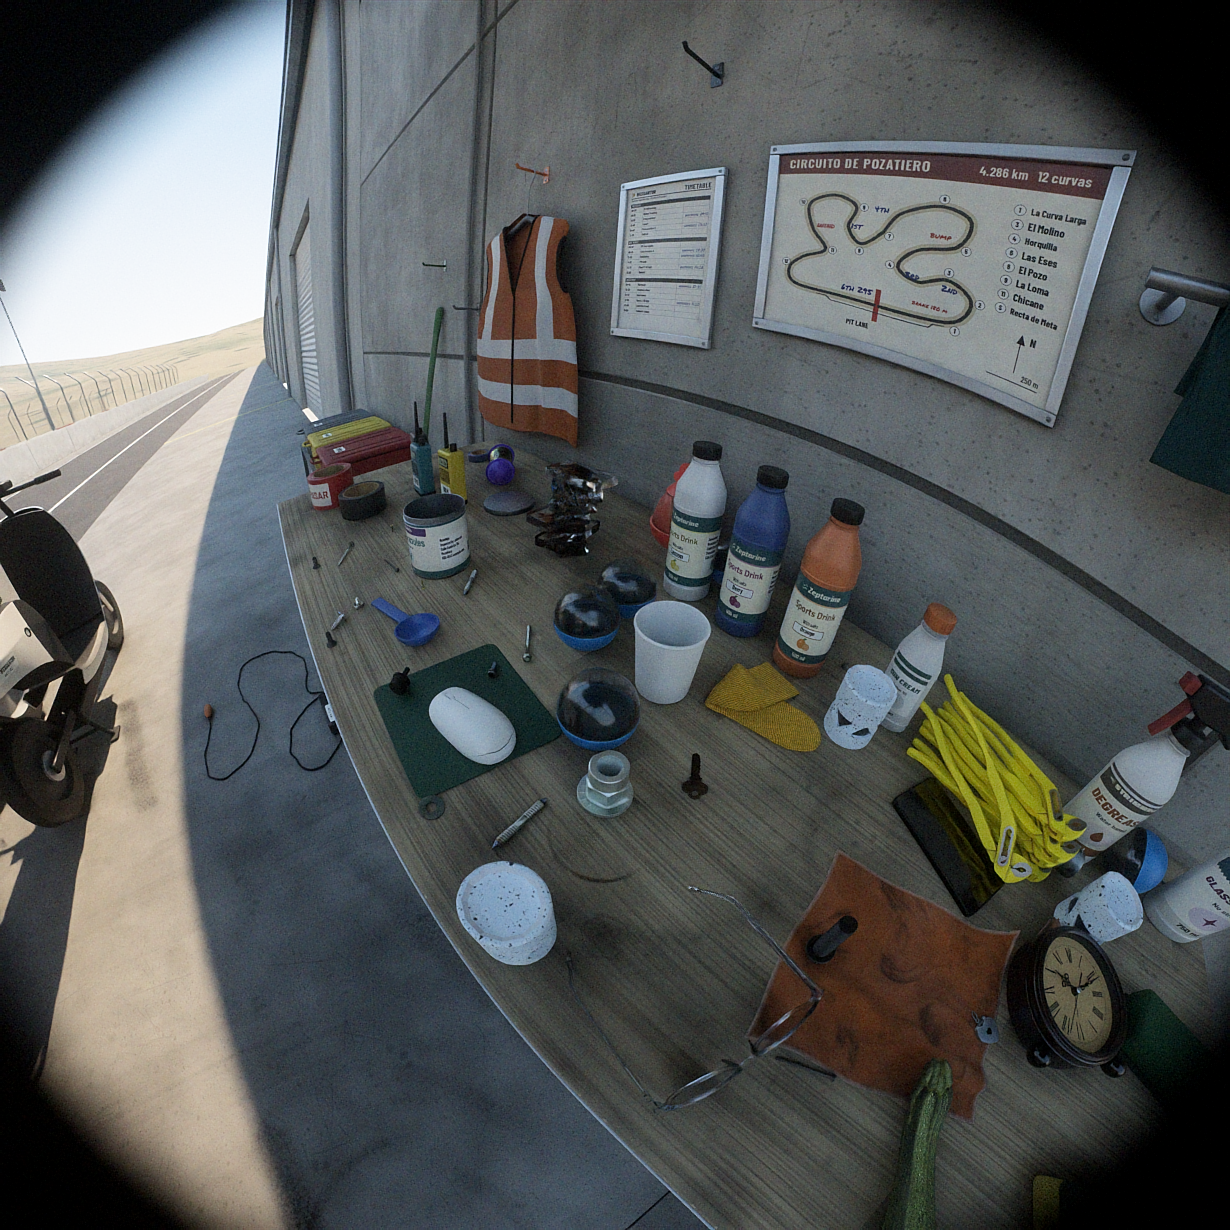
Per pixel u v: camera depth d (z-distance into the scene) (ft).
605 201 2.058
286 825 3.642
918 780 1.408
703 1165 0.525
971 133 0.708
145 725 4.092
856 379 1.636
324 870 3.379
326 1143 1.510
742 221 1.592
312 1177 1.298
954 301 1.121
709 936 1.016
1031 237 0.773
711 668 1.835
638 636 1.537
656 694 1.631
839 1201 0.423
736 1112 0.626
